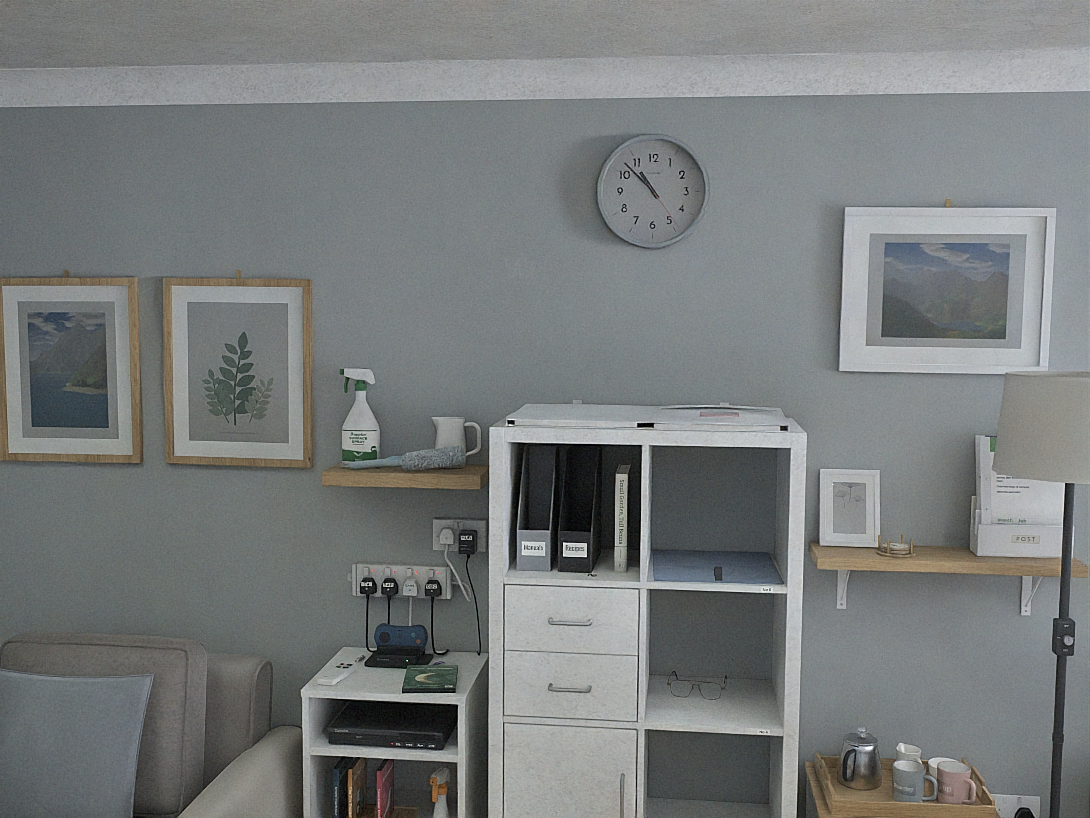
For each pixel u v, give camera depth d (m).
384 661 3.191
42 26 2.779
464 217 3.258
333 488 3.372
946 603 3.190
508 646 2.932
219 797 2.772
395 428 3.334
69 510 3.476
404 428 3.331
